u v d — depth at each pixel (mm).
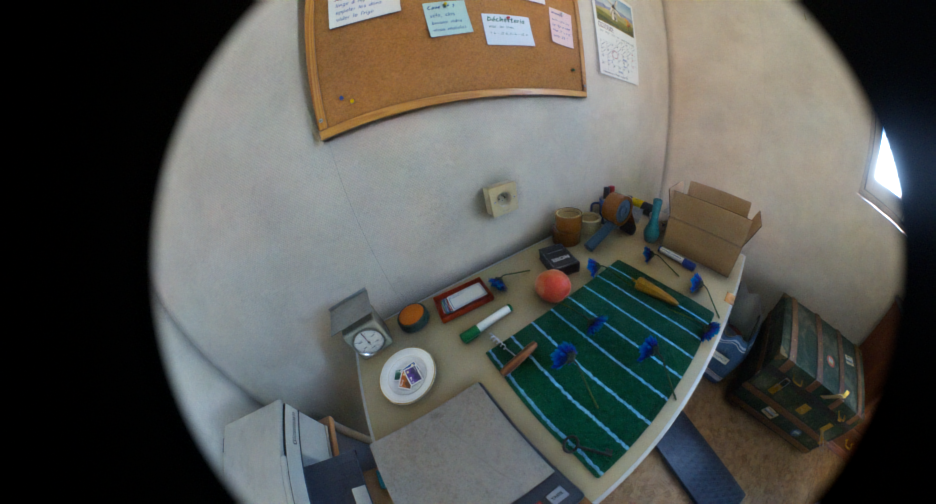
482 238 627
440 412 290
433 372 368
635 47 578
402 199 441
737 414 638
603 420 283
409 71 297
